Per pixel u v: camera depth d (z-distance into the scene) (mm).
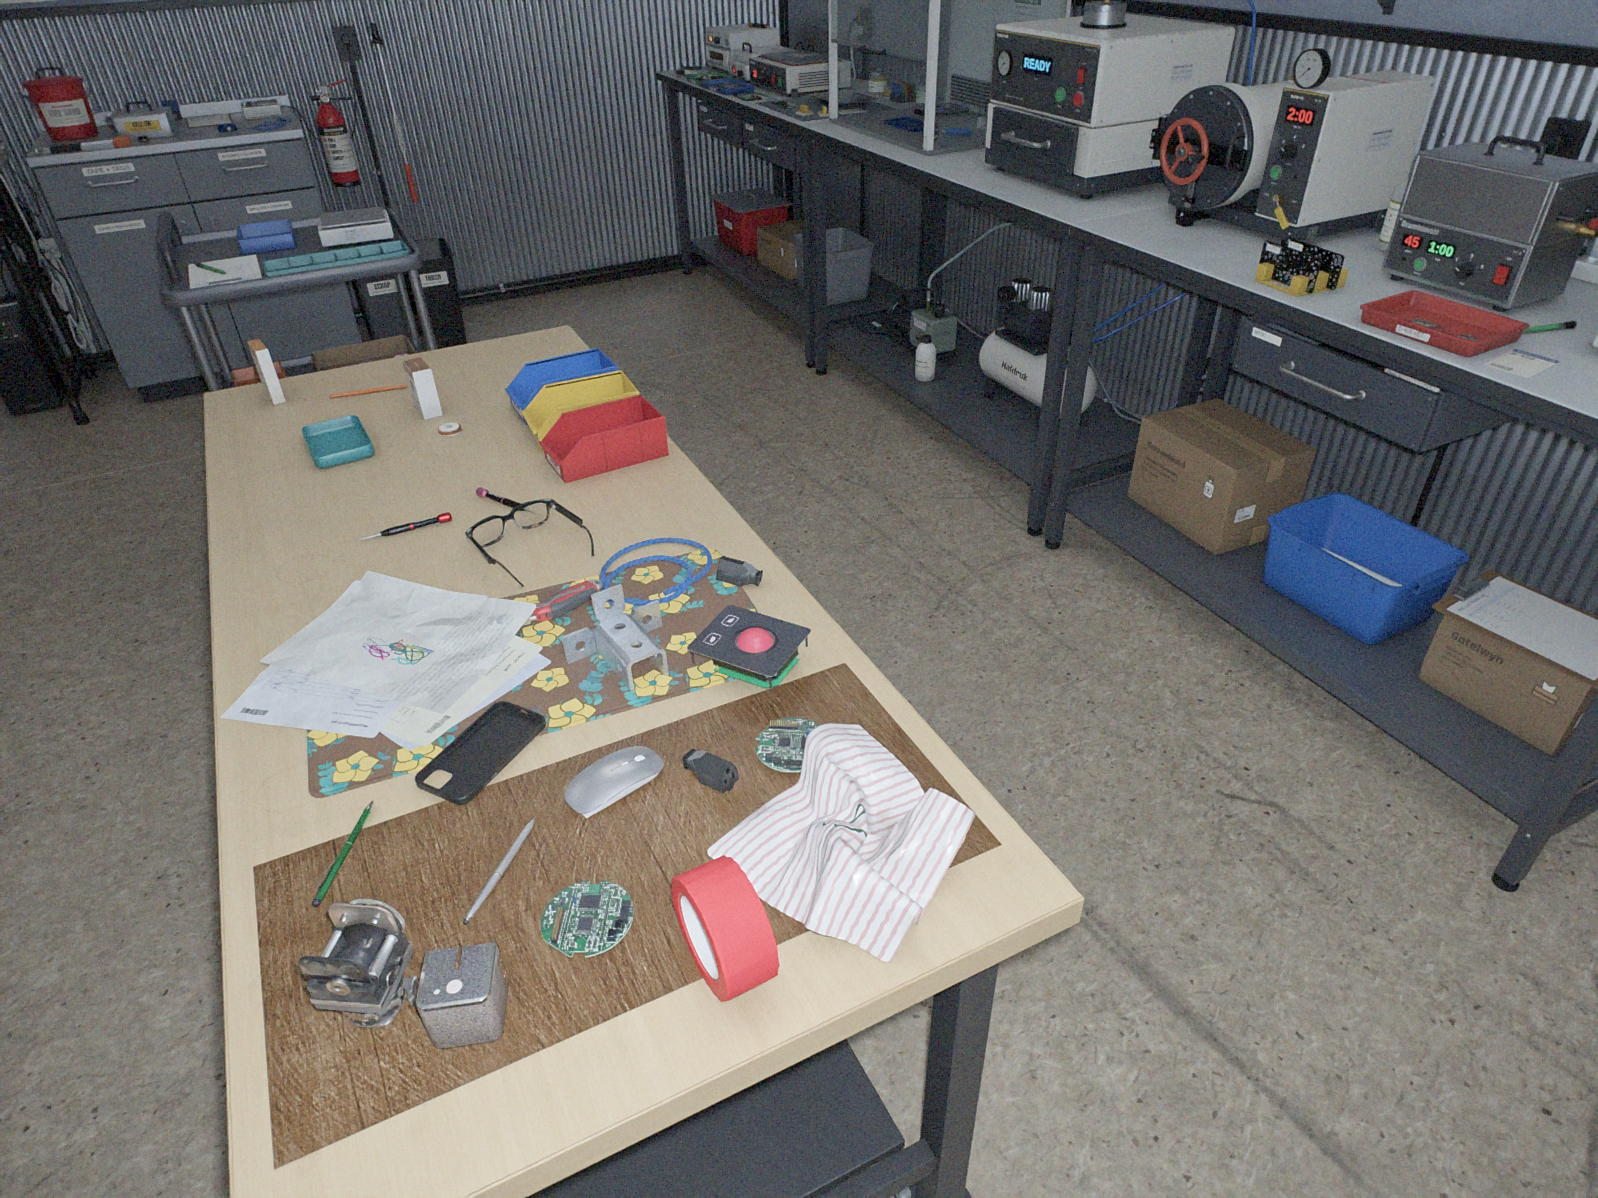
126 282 3577
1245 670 2418
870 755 1102
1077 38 2395
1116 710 2314
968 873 1007
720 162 4878
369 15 3913
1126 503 2741
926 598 2691
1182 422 2600
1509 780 1881
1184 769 2157
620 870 1019
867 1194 1287
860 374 3922
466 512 1616
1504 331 1746
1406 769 2141
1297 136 2090
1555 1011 1683
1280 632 2262
